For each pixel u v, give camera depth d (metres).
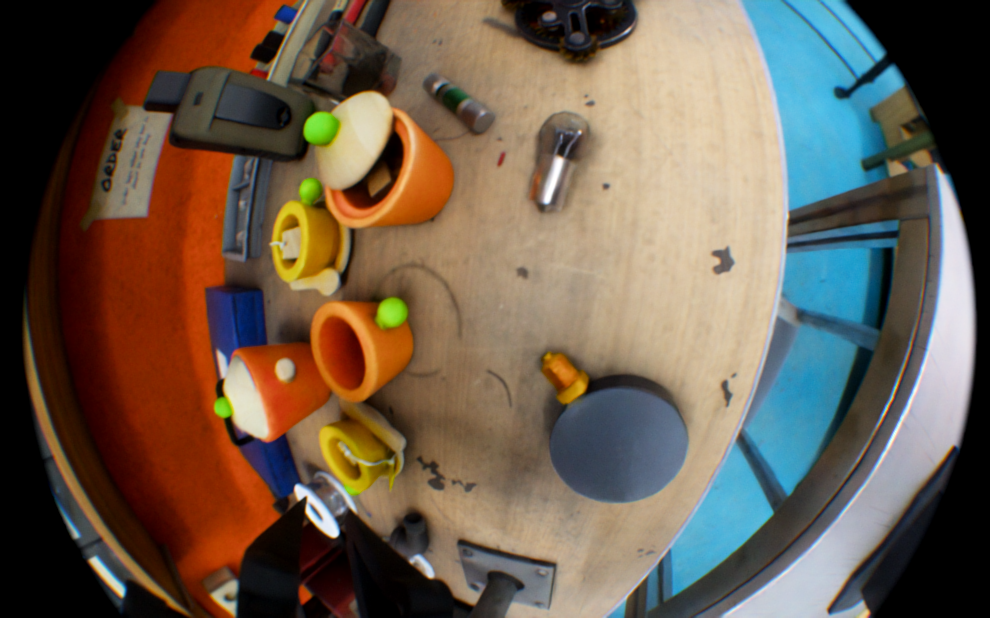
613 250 0.116
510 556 0.170
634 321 0.118
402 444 0.167
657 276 0.111
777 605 0.063
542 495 0.152
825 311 0.596
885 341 0.059
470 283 0.145
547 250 0.127
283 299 0.221
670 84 0.087
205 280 0.275
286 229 0.154
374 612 0.075
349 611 0.214
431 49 0.125
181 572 0.142
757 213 0.086
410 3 0.121
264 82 0.108
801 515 0.084
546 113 0.113
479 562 0.180
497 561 0.172
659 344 0.115
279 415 0.151
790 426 0.706
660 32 0.078
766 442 0.758
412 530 0.185
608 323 0.123
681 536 0.948
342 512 0.233
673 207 0.102
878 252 0.399
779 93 0.473
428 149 0.105
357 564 0.093
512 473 0.157
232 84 0.084
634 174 0.106
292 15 0.143
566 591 0.163
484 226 0.136
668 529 0.125
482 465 0.164
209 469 0.281
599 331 0.125
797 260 0.628
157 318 0.203
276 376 0.154
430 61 0.128
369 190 0.121
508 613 0.198
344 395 0.141
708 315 0.105
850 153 0.367
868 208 0.073
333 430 0.161
